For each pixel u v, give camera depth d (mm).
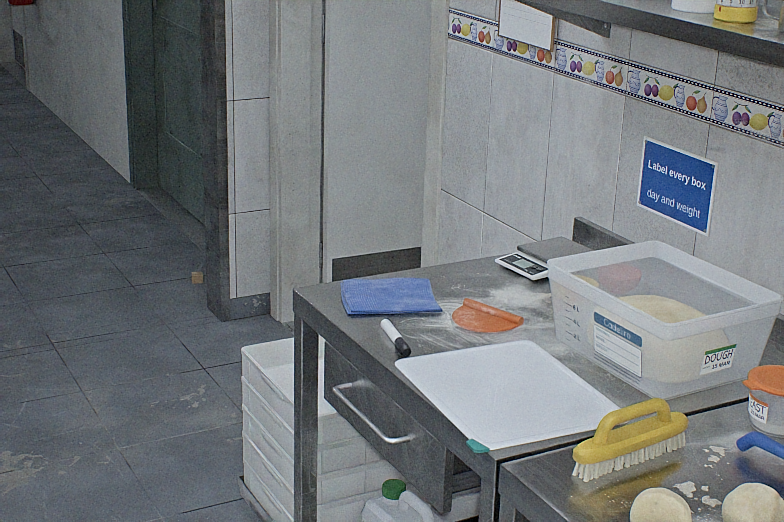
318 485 2673
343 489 2709
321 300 2344
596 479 1740
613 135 2574
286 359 2998
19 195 5789
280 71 4122
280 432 2765
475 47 3012
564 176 2752
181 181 5642
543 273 2471
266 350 2963
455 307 2331
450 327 2240
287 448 2739
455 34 3087
